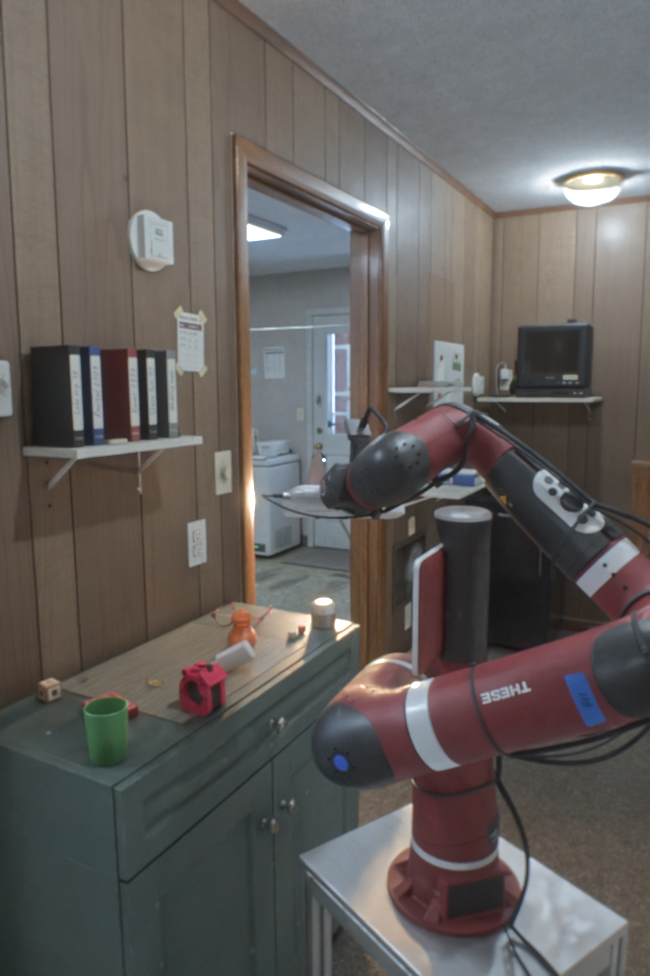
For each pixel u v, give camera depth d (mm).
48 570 1389
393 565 2991
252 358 6381
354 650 1753
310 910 1157
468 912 1017
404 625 3167
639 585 858
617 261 3752
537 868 1134
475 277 3791
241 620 1568
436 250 3228
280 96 2009
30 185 1294
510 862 1150
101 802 1068
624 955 1020
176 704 1323
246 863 1381
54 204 1344
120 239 1502
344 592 4925
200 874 1241
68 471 1418
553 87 2305
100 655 1528
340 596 4832
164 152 1603
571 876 2049
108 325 1488
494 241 4050
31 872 1181
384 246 2690
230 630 1636
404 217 2871
